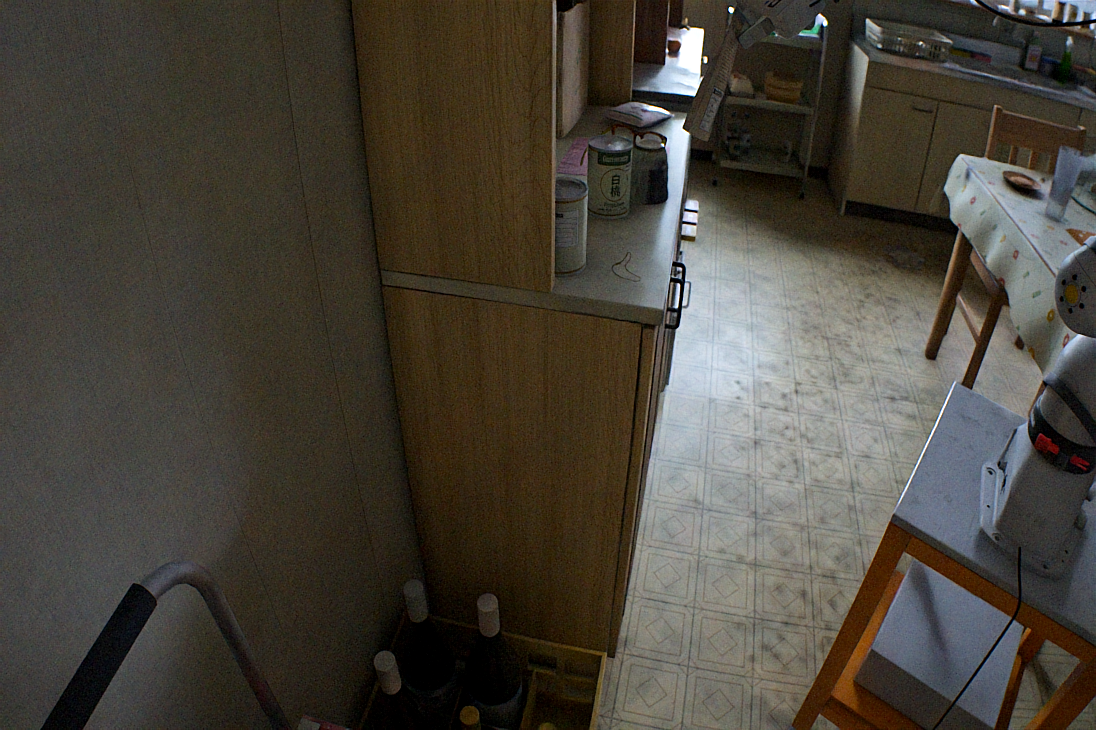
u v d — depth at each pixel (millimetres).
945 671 971
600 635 1268
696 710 1284
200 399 608
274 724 629
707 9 3365
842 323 2430
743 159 3502
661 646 1412
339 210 833
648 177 1115
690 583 1544
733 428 1979
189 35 518
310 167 751
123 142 467
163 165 517
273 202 689
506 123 800
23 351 398
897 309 2512
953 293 2086
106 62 434
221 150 590
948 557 789
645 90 1626
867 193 3097
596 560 1155
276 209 697
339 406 901
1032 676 1239
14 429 395
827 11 3176
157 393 547
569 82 1389
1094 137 2555
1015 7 2823
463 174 851
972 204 1779
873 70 2798
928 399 2058
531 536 1168
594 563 1160
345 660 994
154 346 537
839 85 3351
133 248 497
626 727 1263
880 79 2807
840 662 1001
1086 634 652
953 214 1870
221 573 663
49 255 412
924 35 2938
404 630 1194
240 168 624
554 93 774
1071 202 1661
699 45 2563
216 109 573
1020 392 2069
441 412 1074
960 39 2982
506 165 829
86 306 454
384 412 1053
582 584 1200
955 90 2709
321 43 728
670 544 1641
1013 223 1525
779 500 1742
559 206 884
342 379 901
